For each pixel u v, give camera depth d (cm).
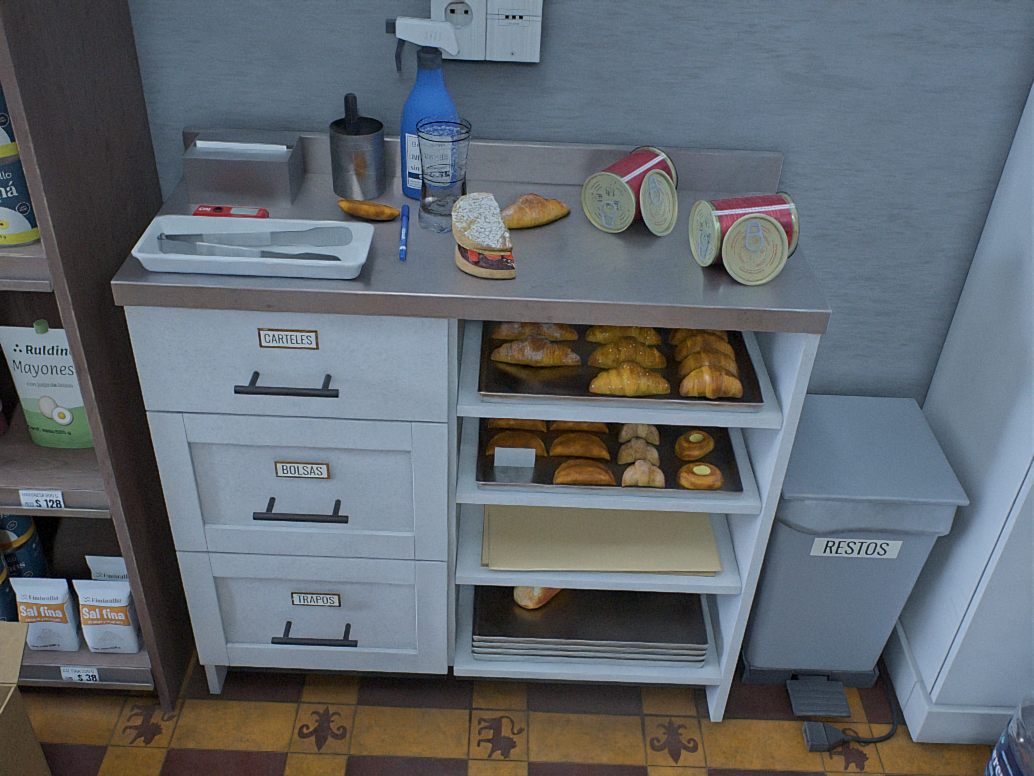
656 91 146.6
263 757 166.6
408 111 139.5
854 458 160.6
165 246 128.5
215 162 139.0
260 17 141.3
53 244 121.0
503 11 136.3
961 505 153.7
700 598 174.8
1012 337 147.7
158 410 138.9
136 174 146.1
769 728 175.0
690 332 149.9
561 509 168.5
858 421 168.7
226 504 149.0
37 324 142.1
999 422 150.6
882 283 164.4
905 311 167.4
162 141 152.1
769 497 145.5
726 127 149.6
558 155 150.4
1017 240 147.4
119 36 137.6
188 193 141.8
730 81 145.6
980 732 171.8
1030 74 144.2
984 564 153.4
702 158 150.3
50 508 145.7
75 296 126.9
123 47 139.2
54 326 170.0
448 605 162.5
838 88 145.9
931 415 174.5
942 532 157.1
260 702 175.4
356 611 161.9
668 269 132.2
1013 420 146.5
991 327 154.2
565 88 146.5
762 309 125.0
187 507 148.4
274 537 151.6
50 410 148.4
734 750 171.1
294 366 133.5
